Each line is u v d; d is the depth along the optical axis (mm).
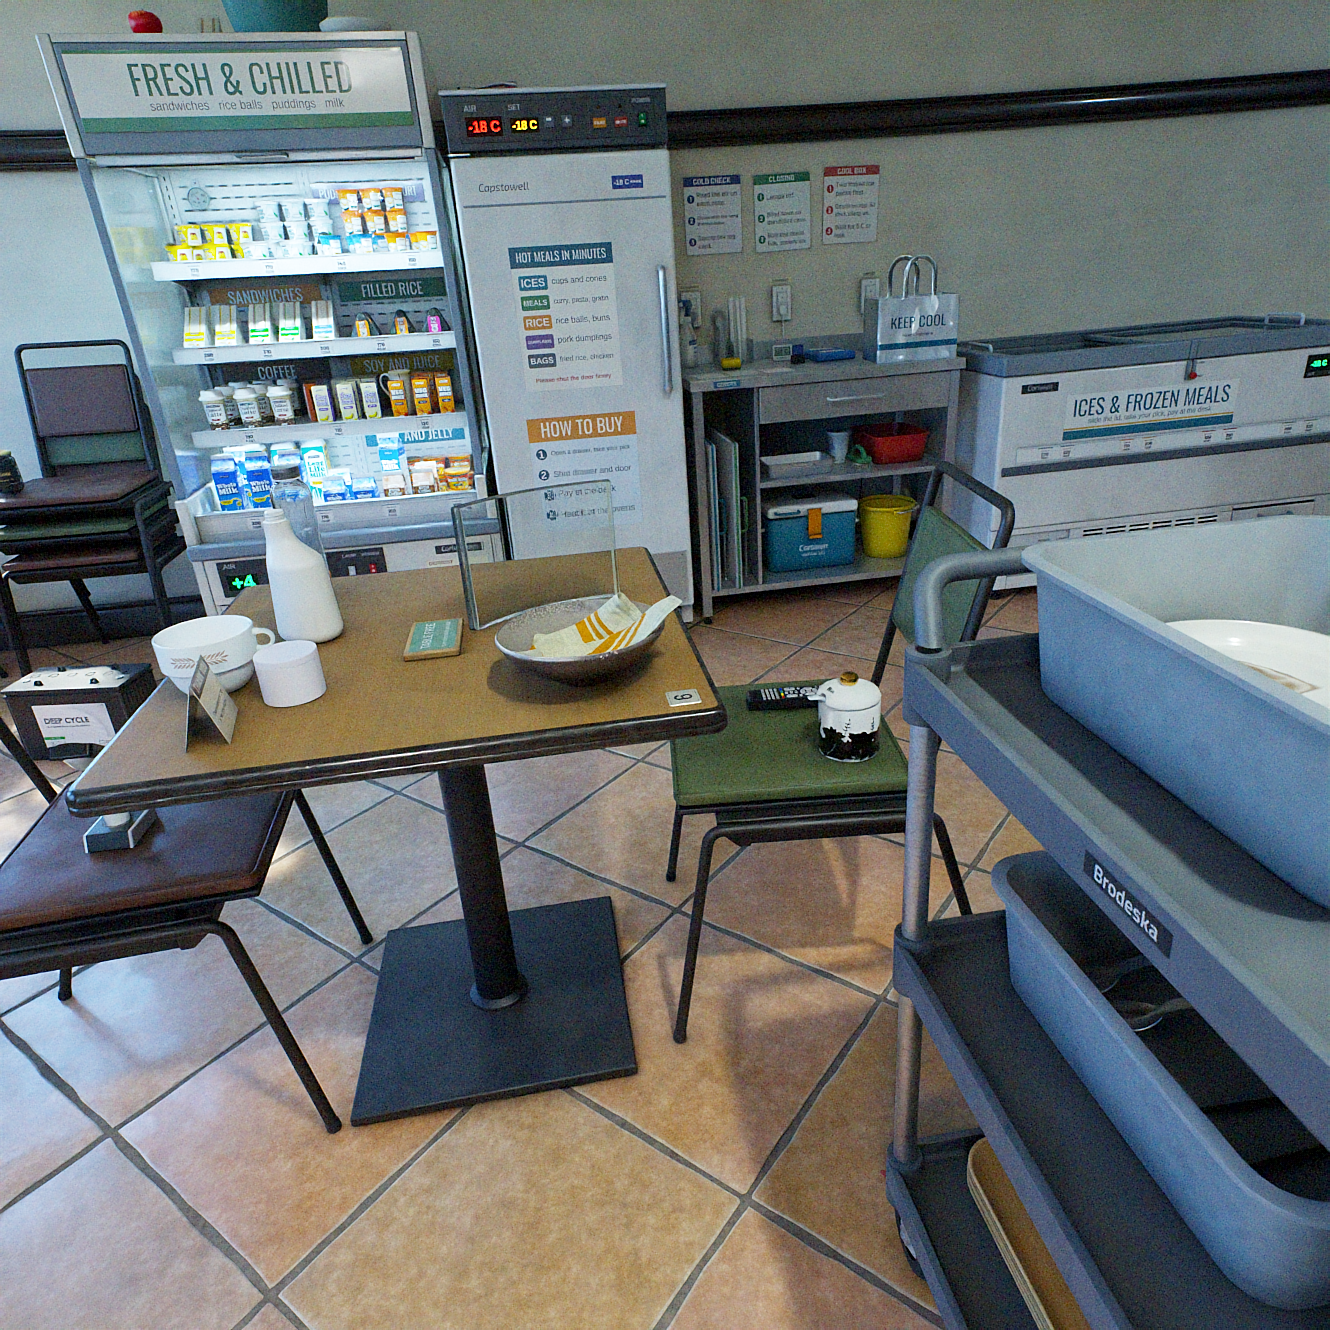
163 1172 1410
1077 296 3705
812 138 3312
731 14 3149
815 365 3203
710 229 3386
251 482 2963
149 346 3246
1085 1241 722
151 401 2696
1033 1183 744
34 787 2541
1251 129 3573
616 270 2732
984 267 3602
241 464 3069
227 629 1285
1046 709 810
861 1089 1459
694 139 3257
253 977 1316
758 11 3158
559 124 2574
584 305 2754
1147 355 3094
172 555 3179
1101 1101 817
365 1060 1545
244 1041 1637
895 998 1630
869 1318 1155
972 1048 895
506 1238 1275
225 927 1281
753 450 3179
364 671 1281
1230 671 564
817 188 3396
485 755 1076
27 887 1298
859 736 1440
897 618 1655
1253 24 3434
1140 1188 759
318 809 2336
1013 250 3596
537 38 3086
